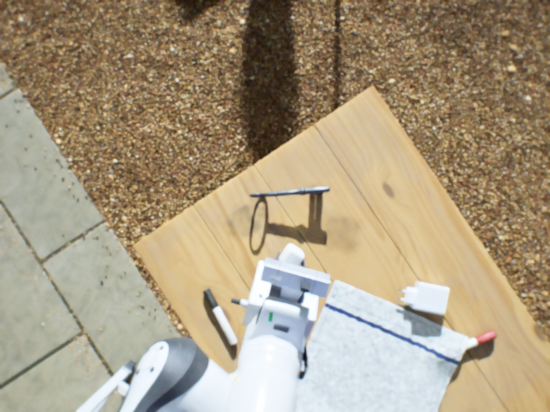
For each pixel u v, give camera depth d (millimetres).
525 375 1112
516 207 1897
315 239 1122
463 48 1923
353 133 1135
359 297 1112
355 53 1925
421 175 1132
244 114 1903
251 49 1922
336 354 1106
